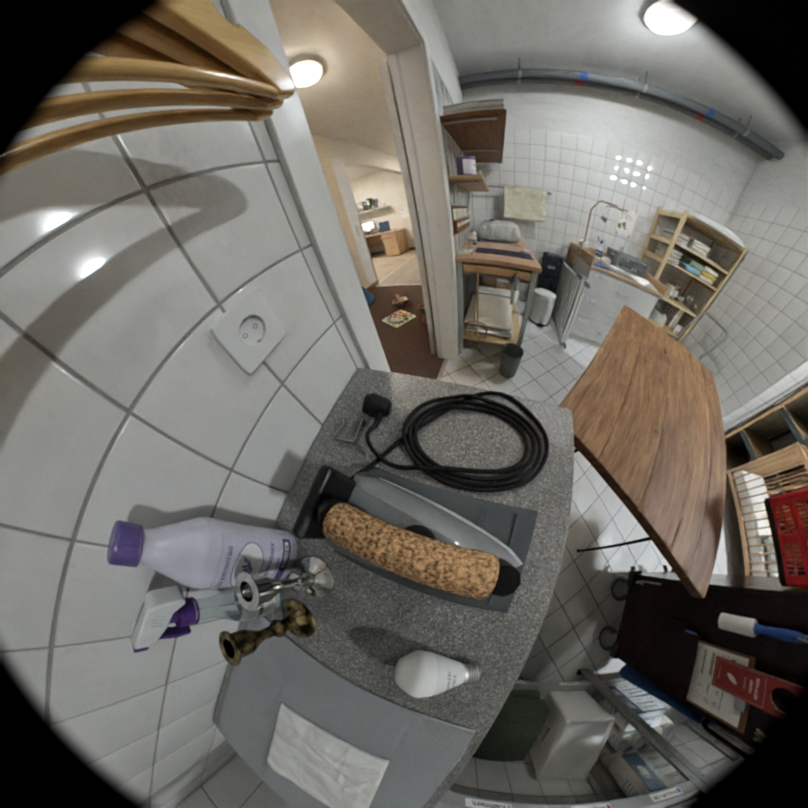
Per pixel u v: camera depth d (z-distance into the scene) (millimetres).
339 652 127
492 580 80
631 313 652
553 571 159
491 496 240
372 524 117
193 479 128
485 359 1590
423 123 273
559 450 251
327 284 275
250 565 136
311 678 90
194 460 131
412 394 357
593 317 1269
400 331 1998
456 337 1439
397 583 190
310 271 234
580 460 980
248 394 200
